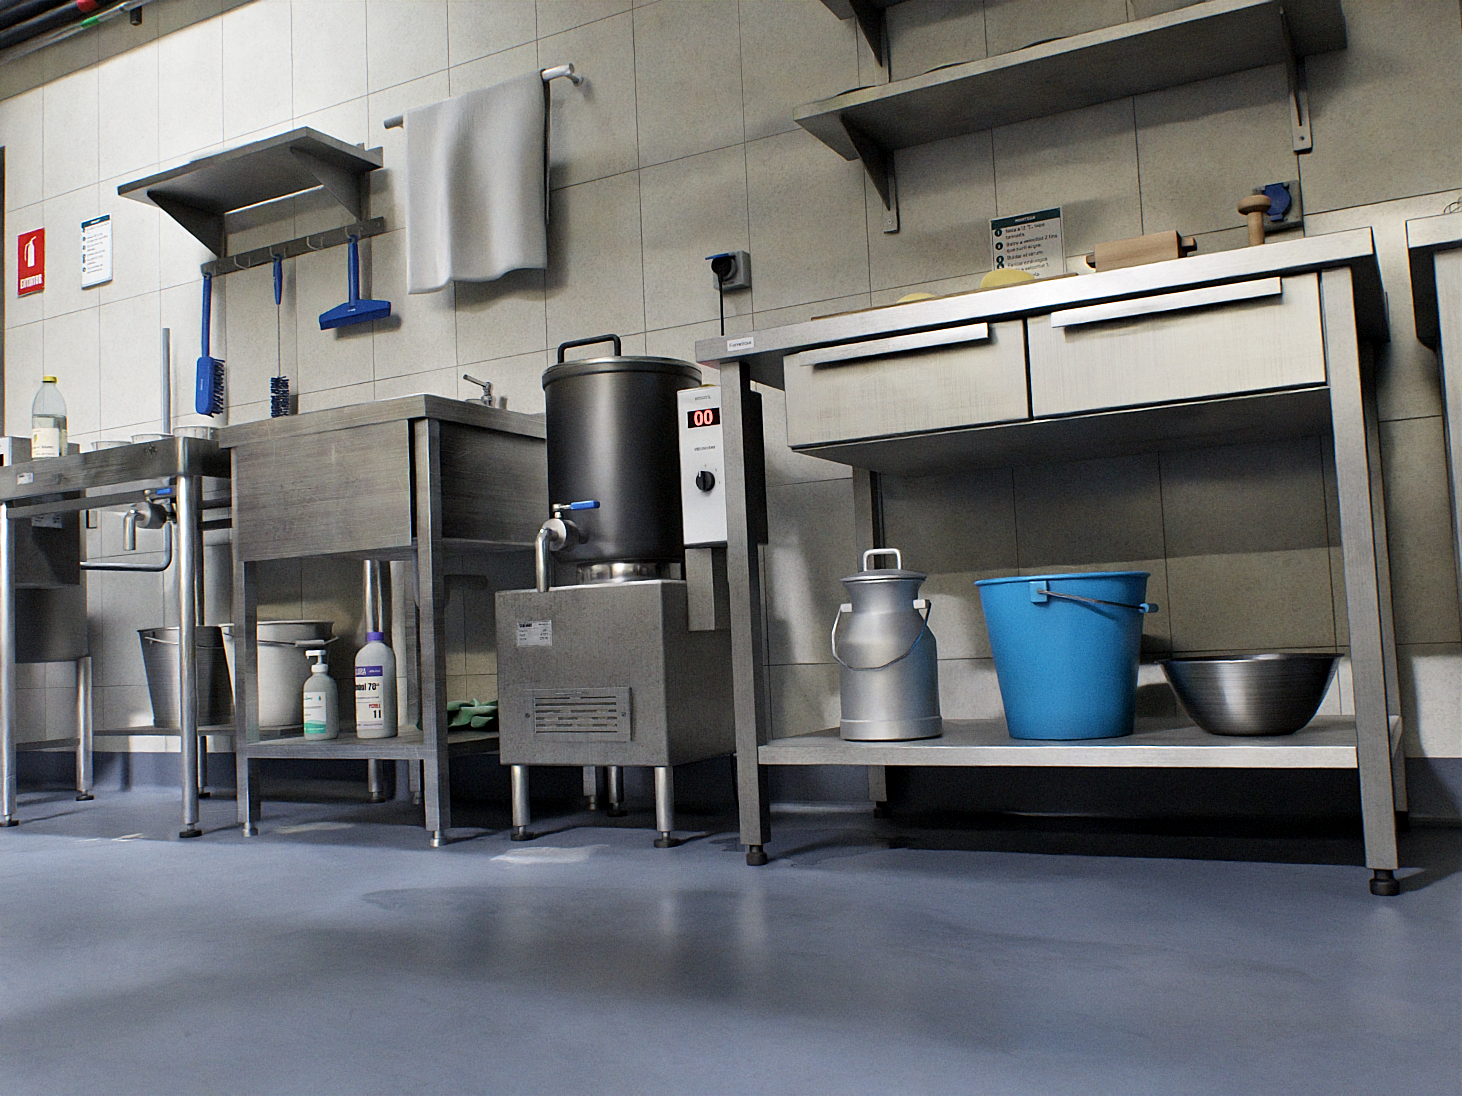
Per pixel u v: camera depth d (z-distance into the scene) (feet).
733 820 9.006
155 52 13.176
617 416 8.429
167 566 12.485
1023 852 7.217
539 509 9.752
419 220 10.962
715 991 4.652
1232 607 8.011
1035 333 6.530
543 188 10.343
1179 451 8.201
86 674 12.255
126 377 13.174
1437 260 5.677
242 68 12.534
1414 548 7.542
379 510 8.675
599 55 10.494
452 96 10.847
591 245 10.453
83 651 12.237
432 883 7.065
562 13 10.692
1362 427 5.795
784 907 6.043
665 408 8.534
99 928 6.215
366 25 11.760
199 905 6.703
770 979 4.783
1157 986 4.456
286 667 10.587
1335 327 5.865
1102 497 8.421
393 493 8.622
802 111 8.507
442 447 8.823
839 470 9.324
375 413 8.702
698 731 8.256
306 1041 4.252
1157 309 6.138
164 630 11.016
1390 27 7.711
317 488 8.958
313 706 9.391
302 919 6.239
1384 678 5.718
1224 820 7.941
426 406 8.517
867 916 5.772
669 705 7.974
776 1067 3.800
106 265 13.378
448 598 9.954
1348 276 5.847
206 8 12.827
